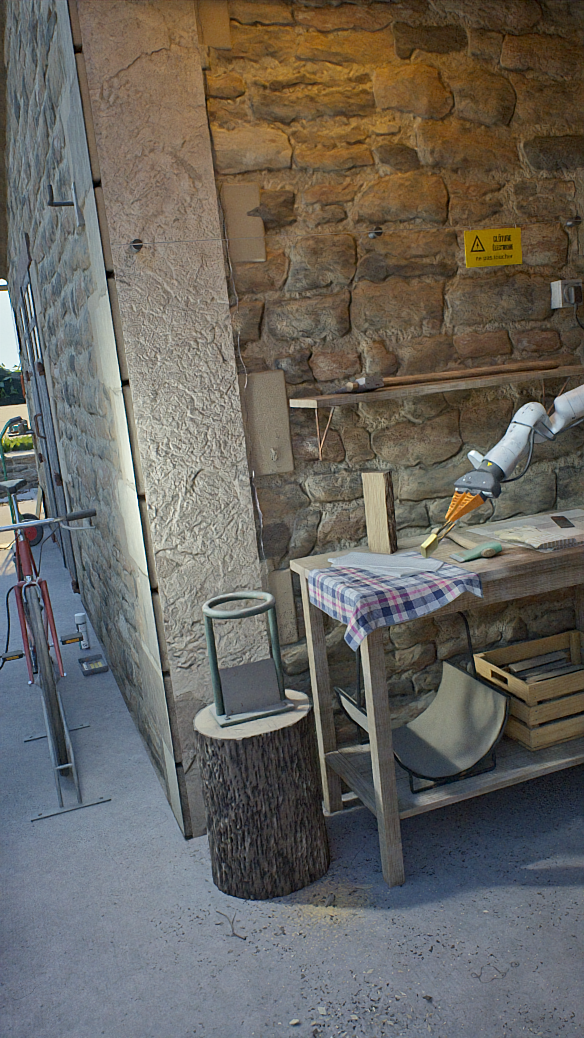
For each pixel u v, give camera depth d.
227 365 2.344
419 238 2.503
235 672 2.213
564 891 2.084
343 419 2.505
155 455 2.307
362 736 2.679
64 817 2.703
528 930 1.960
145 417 2.284
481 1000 1.766
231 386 2.356
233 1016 1.795
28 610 3.966
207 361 2.322
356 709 2.390
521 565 2.152
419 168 2.484
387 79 2.404
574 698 2.409
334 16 2.328
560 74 2.604
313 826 2.212
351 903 2.125
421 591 2.036
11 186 5.582
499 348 2.653
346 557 2.389
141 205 2.206
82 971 1.983
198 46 2.203
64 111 2.440
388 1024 1.730
